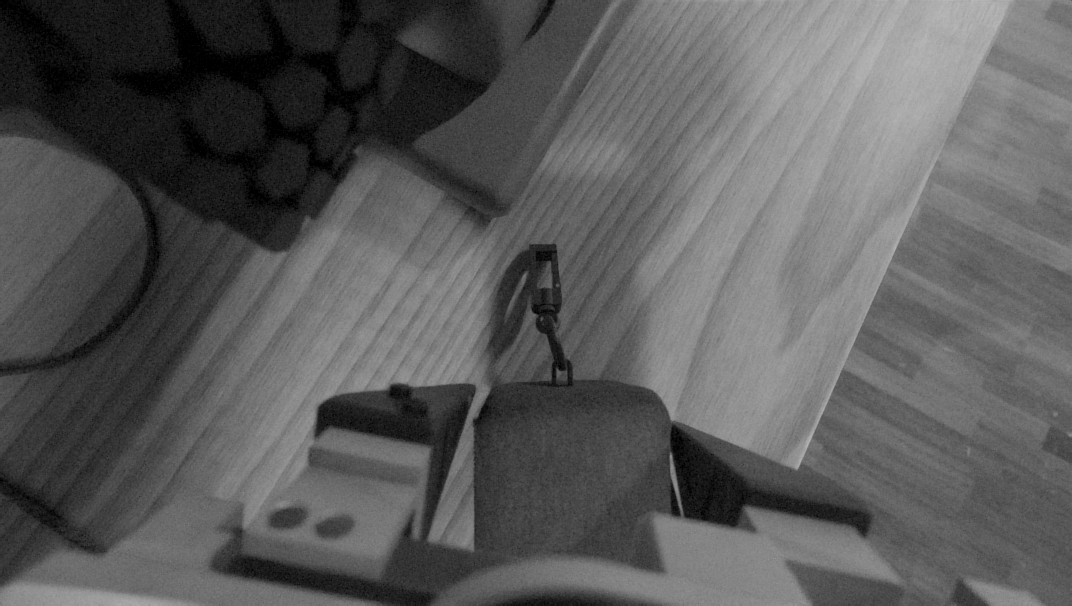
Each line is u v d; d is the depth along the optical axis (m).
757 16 0.236
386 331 0.205
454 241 0.212
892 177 0.226
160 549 0.082
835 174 0.225
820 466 1.068
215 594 0.068
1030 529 1.069
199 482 0.193
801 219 0.221
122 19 0.053
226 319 0.203
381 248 0.210
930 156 0.229
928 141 0.230
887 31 0.238
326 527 0.078
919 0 0.241
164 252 0.206
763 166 0.224
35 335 0.199
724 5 0.236
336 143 0.094
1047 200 1.187
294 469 0.195
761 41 0.234
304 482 0.087
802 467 1.066
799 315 0.214
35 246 0.204
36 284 0.202
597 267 0.213
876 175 0.226
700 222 0.219
